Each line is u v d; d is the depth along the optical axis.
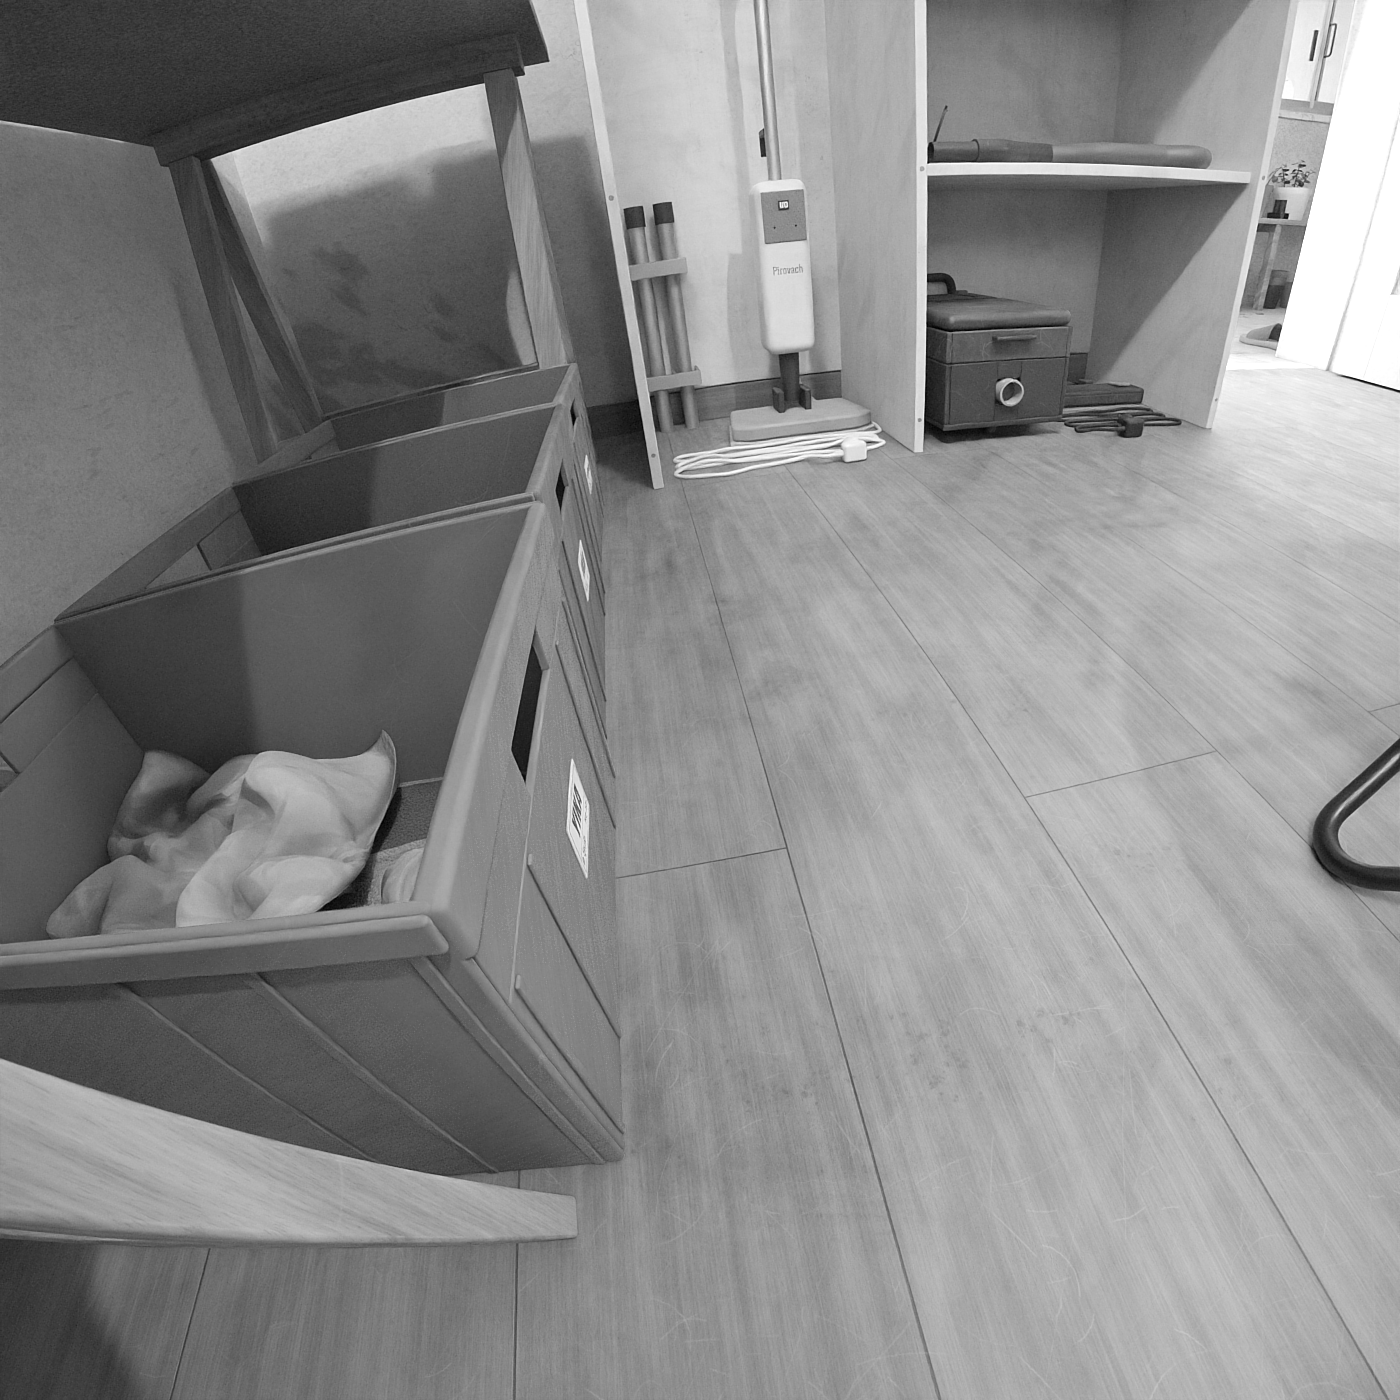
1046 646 0.631
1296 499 0.864
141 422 0.773
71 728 0.403
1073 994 0.355
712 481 1.122
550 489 0.475
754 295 1.316
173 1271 0.269
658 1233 0.285
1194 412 1.183
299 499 0.674
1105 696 0.560
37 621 0.588
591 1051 0.295
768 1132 0.320
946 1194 0.283
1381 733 0.472
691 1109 0.335
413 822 0.448
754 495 1.043
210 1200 0.094
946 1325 0.238
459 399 0.926
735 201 1.192
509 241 1.193
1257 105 0.826
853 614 0.717
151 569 0.512
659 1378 0.235
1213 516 0.835
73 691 0.408
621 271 0.900
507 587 0.309
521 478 0.707
